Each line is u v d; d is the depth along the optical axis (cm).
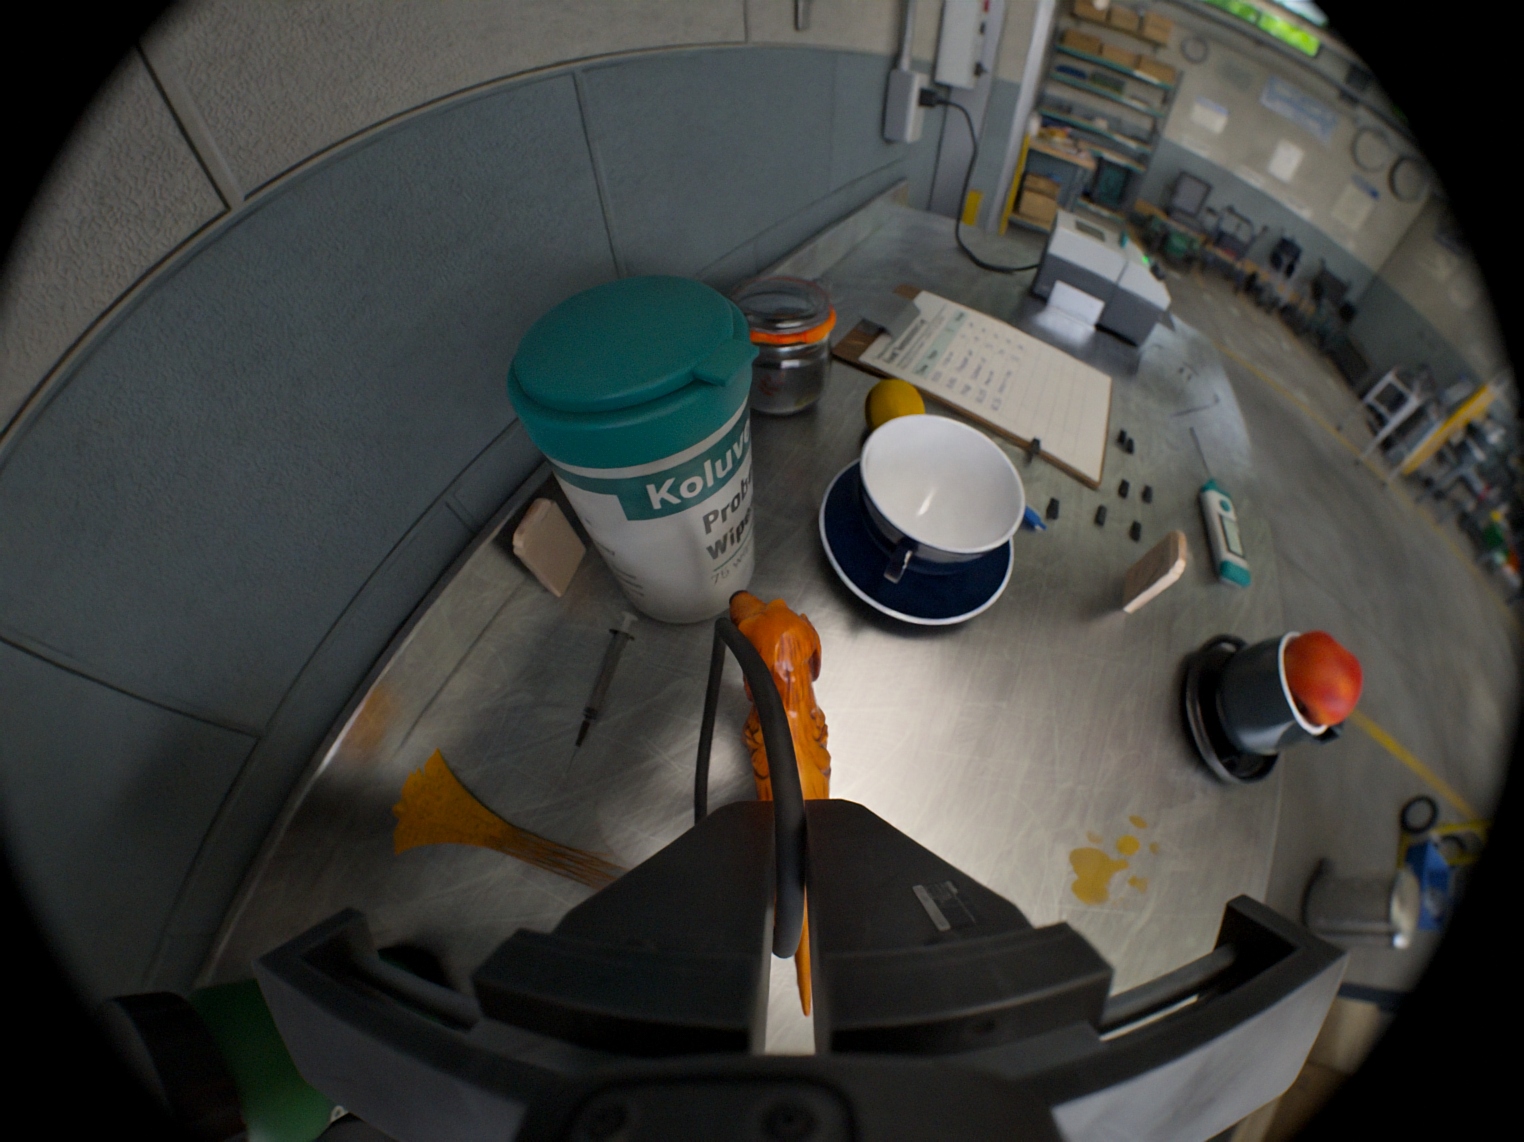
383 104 10.4
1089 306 49.8
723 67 24.0
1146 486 35.5
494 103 14.5
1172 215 259.3
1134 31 170.8
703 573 25.7
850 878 7.2
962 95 65.5
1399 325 137.9
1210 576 30.7
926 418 29.9
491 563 29.8
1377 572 114.0
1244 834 19.3
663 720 28.3
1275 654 18.5
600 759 27.1
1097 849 21.6
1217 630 28.1
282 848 18.2
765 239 43.0
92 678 7.6
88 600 7.3
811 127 37.7
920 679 28.8
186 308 8.2
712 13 19.5
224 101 5.1
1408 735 70.3
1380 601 105.7
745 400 19.2
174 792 11.9
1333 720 13.7
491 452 27.6
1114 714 26.0
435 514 25.5
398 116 11.3
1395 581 109.1
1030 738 26.1
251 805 17.0
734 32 22.1
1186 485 36.2
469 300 20.6
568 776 26.5
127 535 8.7
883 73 42.2
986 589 30.0
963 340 46.7
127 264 5.3
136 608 9.6
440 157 14.3
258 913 16.1
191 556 11.9
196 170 5.8
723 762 26.8
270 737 18.0
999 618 30.5
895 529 25.7
